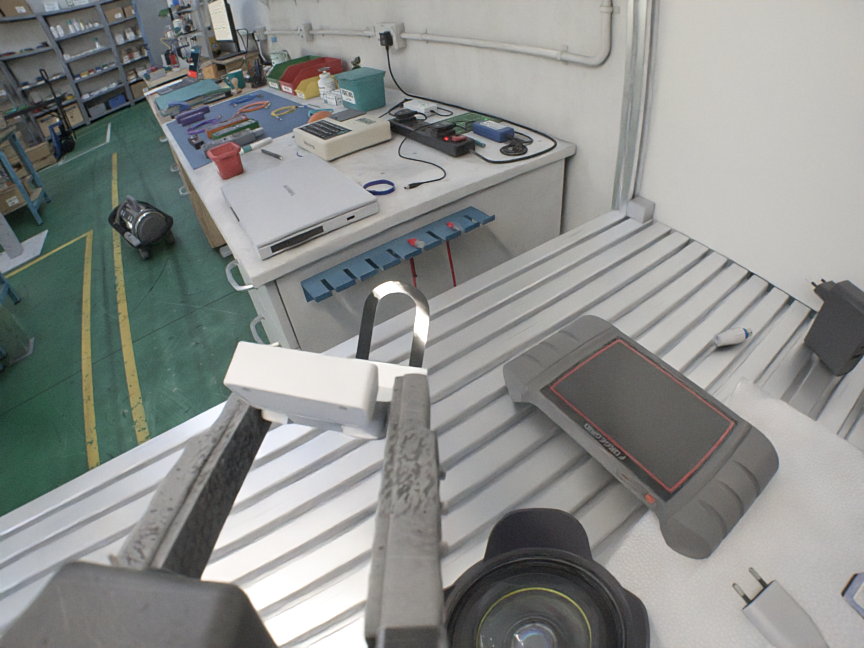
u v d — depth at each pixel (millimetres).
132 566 84
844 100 336
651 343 448
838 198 377
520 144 1022
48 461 1359
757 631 233
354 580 307
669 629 246
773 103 394
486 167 964
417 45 1348
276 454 404
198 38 3088
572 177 1098
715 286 502
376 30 1421
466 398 425
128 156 4181
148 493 382
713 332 448
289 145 1228
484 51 1127
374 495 360
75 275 2378
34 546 331
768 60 376
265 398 133
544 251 587
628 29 477
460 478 364
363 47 1621
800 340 420
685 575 272
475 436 393
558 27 895
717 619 244
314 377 127
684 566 277
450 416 411
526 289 537
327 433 411
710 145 491
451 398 427
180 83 2577
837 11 316
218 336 1788
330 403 124
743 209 489
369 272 781
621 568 286
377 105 1390
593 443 331
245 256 795
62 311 2099
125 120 5950
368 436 147
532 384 380
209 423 430
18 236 3118
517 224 1072
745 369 404
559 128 1054
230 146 1126
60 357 1805
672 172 561
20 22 5576
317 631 285
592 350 401
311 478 376
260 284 759
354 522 353
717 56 423
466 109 1284
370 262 865
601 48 814
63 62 5874
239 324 1831
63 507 366
